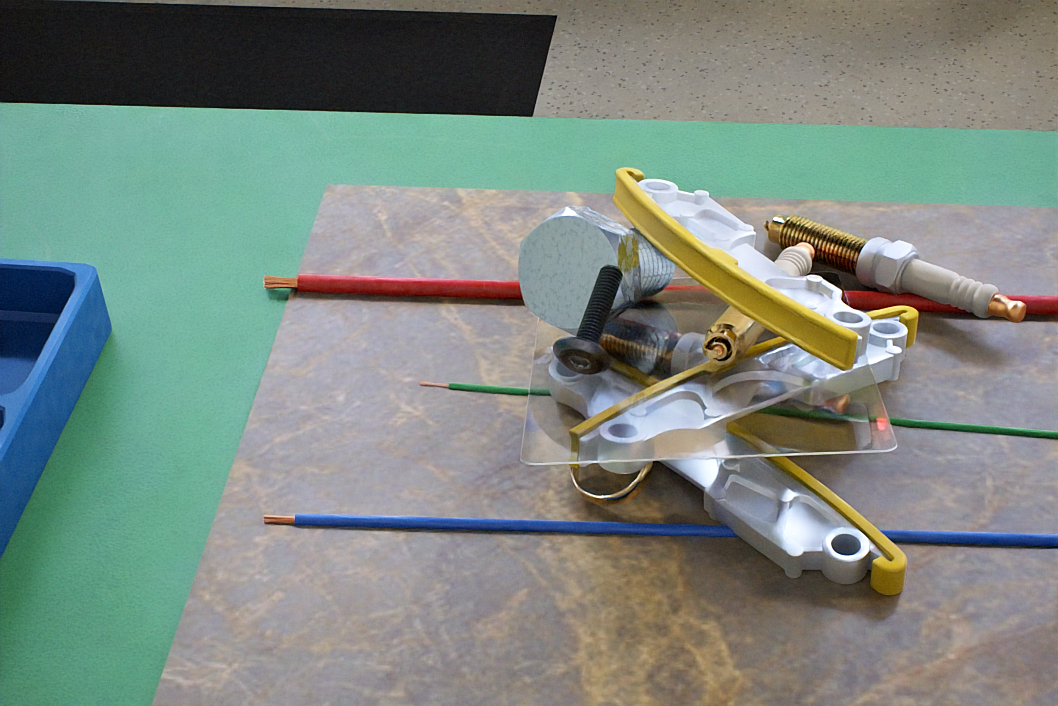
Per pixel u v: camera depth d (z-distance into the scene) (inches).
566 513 18.33
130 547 18.34
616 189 20.56
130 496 18.86
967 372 19.52
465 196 22.17
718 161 22.51
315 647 17.25
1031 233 21.15
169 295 21.16
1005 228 21.23
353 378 19.92
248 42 79.04
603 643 17.12
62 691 17.07
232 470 18.99
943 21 78.32
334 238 21.71
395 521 18.28
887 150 22.50
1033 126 72.57
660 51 77.70
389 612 17.51
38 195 22.68
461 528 18.23
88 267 20.21
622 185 20.35
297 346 20.34
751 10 79.67
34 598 17.92
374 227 21.82
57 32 80.38
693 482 18.32
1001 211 21.46
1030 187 21.84
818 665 16.81
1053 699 16.41
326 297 20.93
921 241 21.14
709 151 22.67
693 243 18.77
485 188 22.34
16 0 83.13
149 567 18.14
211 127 23.56
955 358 19.69
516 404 19.50
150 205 22.42
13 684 17.16
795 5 79.79
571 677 16.85
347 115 23.60
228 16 80.65
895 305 20.23
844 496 18.31
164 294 21.18
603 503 18.23
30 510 18.78
